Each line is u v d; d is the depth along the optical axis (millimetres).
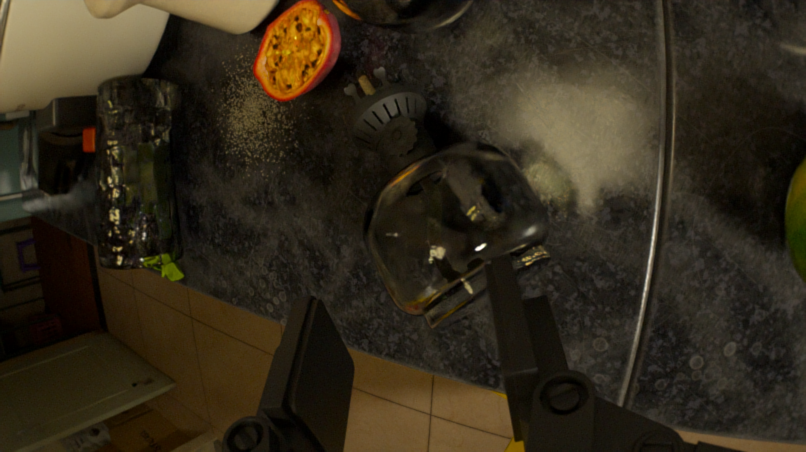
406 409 1374
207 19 260
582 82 194
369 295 285
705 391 180
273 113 303
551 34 197
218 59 327
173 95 368
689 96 167
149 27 316
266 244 329
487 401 1211
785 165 145
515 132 218
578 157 203
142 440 2197
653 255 191
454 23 223
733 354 170
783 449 730
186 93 357
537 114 210
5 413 1606
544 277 222
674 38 165
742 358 167
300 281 317
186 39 347
